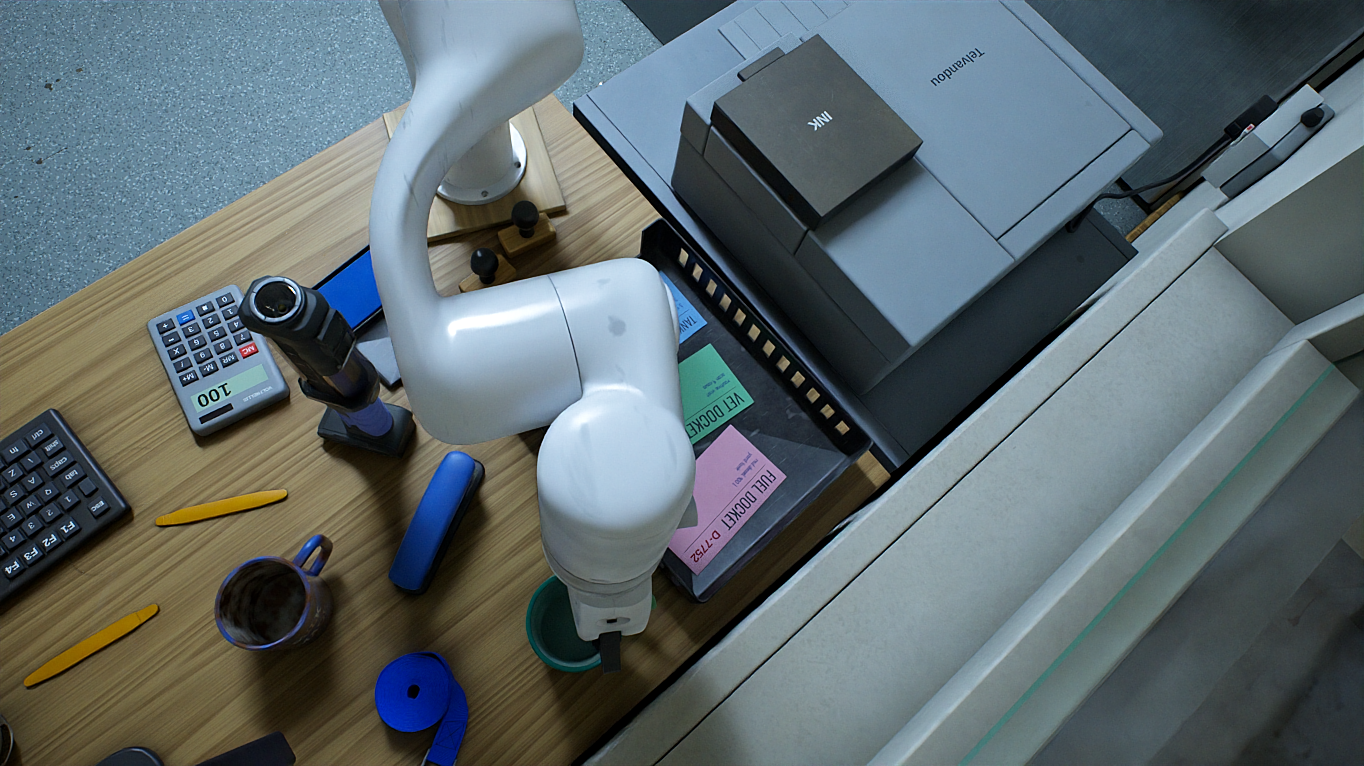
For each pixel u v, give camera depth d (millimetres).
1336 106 1077
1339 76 1536
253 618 834
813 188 864
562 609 875
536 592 776
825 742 616
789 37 962
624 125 1110
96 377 902
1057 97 977
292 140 1839
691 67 1151
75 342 912
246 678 826
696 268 1022
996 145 946
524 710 844
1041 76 985
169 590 844
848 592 653
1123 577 633
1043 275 1107
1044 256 1117
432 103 387
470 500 898
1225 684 1683
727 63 1160
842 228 890
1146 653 665
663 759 601
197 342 909
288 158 1824
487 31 385
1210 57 1669
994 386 1258
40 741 790
